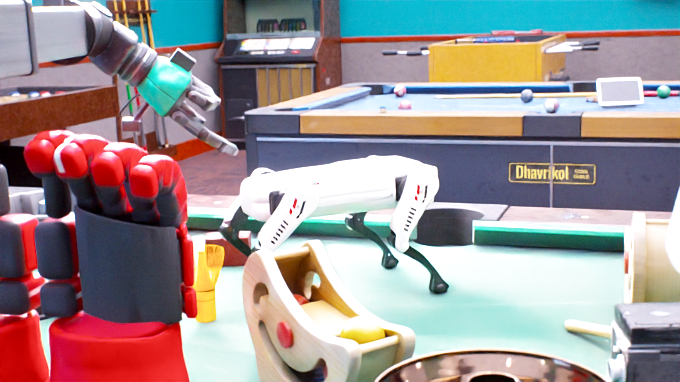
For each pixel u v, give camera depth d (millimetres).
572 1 7457
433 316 1316
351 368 918
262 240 1283
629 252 1222
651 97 4029
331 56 7915
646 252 1141
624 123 3105
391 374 889
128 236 978
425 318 1308
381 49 8063
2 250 1026
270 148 3578
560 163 3221
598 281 1450
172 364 1014
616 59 7434
